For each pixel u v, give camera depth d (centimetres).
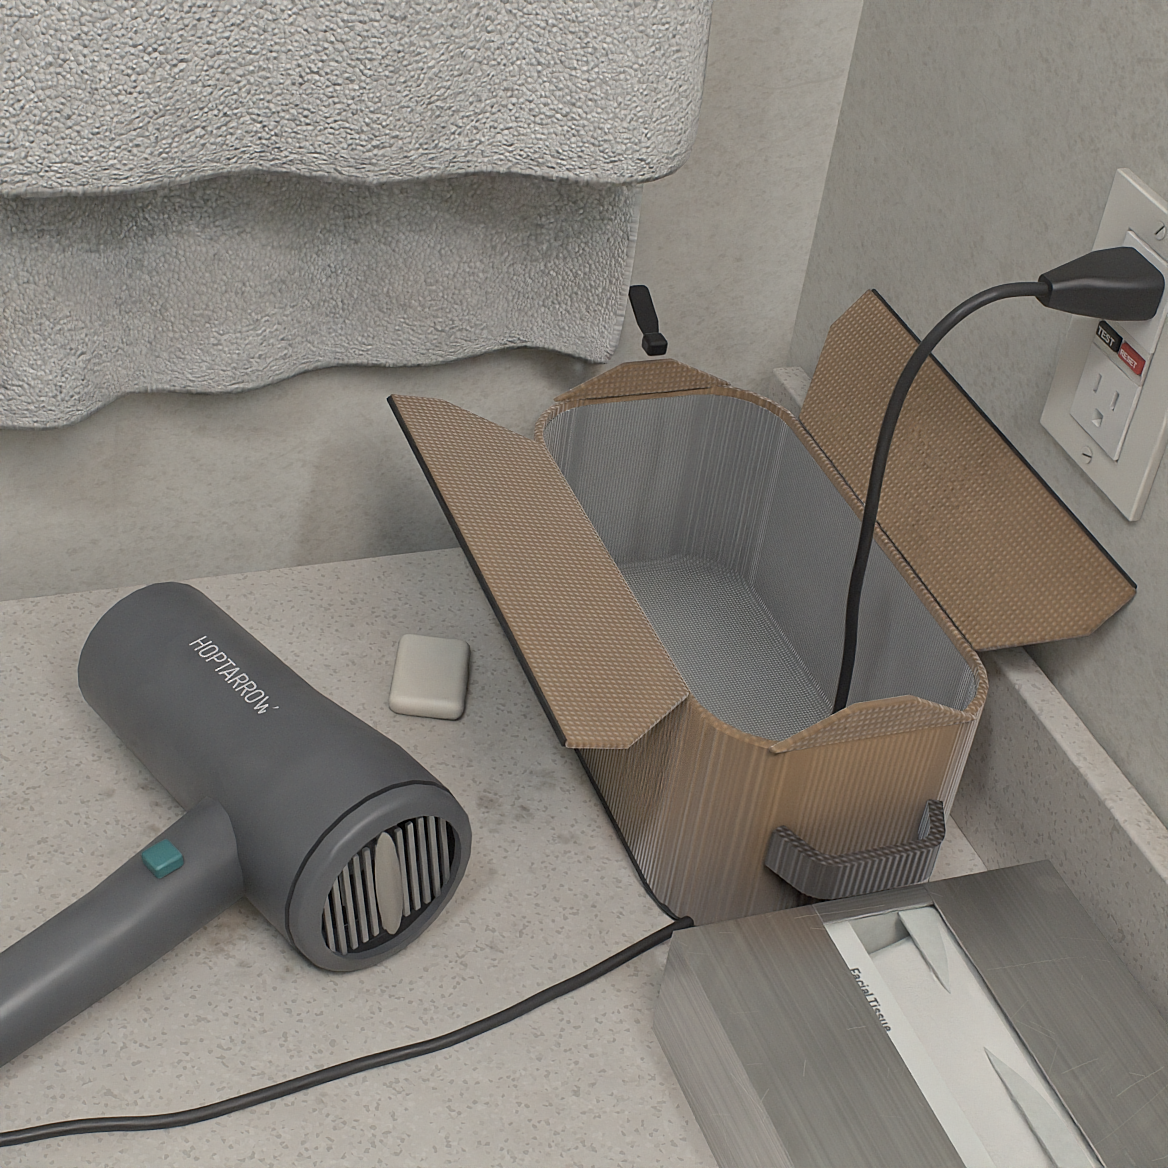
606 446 97.7
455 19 77.3
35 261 83.1
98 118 74.5
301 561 103.2
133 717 84.0
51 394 86.6
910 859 80.0
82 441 94.5
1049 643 86.5
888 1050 73.6
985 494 86.9
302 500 100.9
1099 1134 71.8
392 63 76.7
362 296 92.5
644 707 77.6
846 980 76.0
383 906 79.0
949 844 90.6
